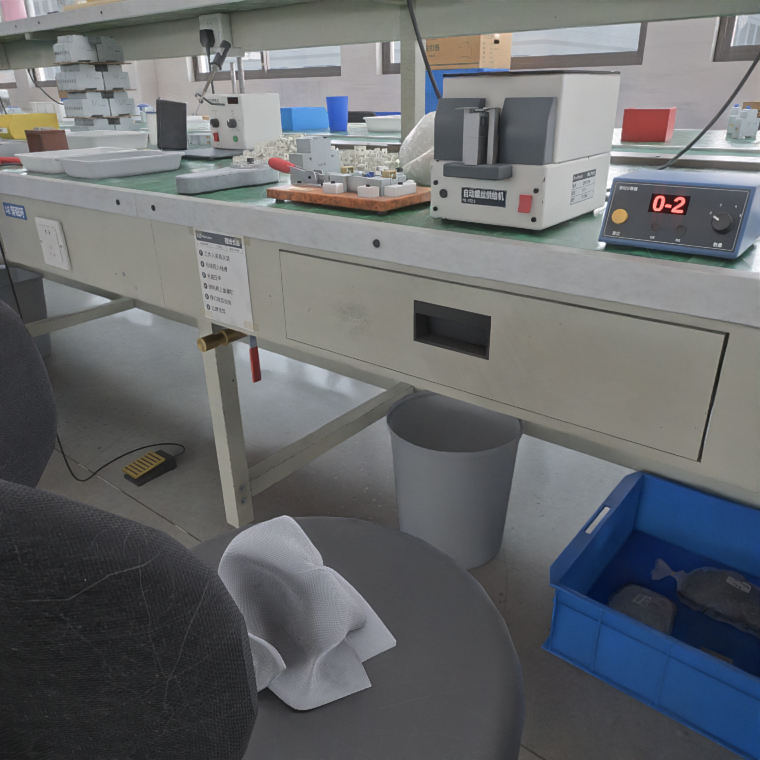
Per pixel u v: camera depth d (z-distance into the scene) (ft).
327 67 18.871
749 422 1.621
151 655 0.593
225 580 1.493
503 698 1.414
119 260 3.315
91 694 0.614
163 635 0.588
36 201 3.678
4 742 0.679
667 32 12.830
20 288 7.128
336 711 1.377
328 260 2.354
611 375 1.806
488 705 1.392
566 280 1.732
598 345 1.800
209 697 0.647
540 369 1.945
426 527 4.013
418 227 2.047
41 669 0.592
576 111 1.909
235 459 3.972
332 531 1.948
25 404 1.397
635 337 1.725
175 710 0.637
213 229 2.627
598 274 1.670
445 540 4.004
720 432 1.675
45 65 7.362
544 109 1.804
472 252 1.887
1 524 0.551
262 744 1.308
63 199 3.335
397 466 4.022
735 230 1.585
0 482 0.584
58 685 0.604
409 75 4.457
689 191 1.647
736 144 4.731
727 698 2.896
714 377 1.631
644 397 1.767
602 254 1.675
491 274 1.872
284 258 2.502
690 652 2.910
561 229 2.004
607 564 4.086
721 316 1.516
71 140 5.091
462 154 1.999
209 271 2.845
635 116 5.060
